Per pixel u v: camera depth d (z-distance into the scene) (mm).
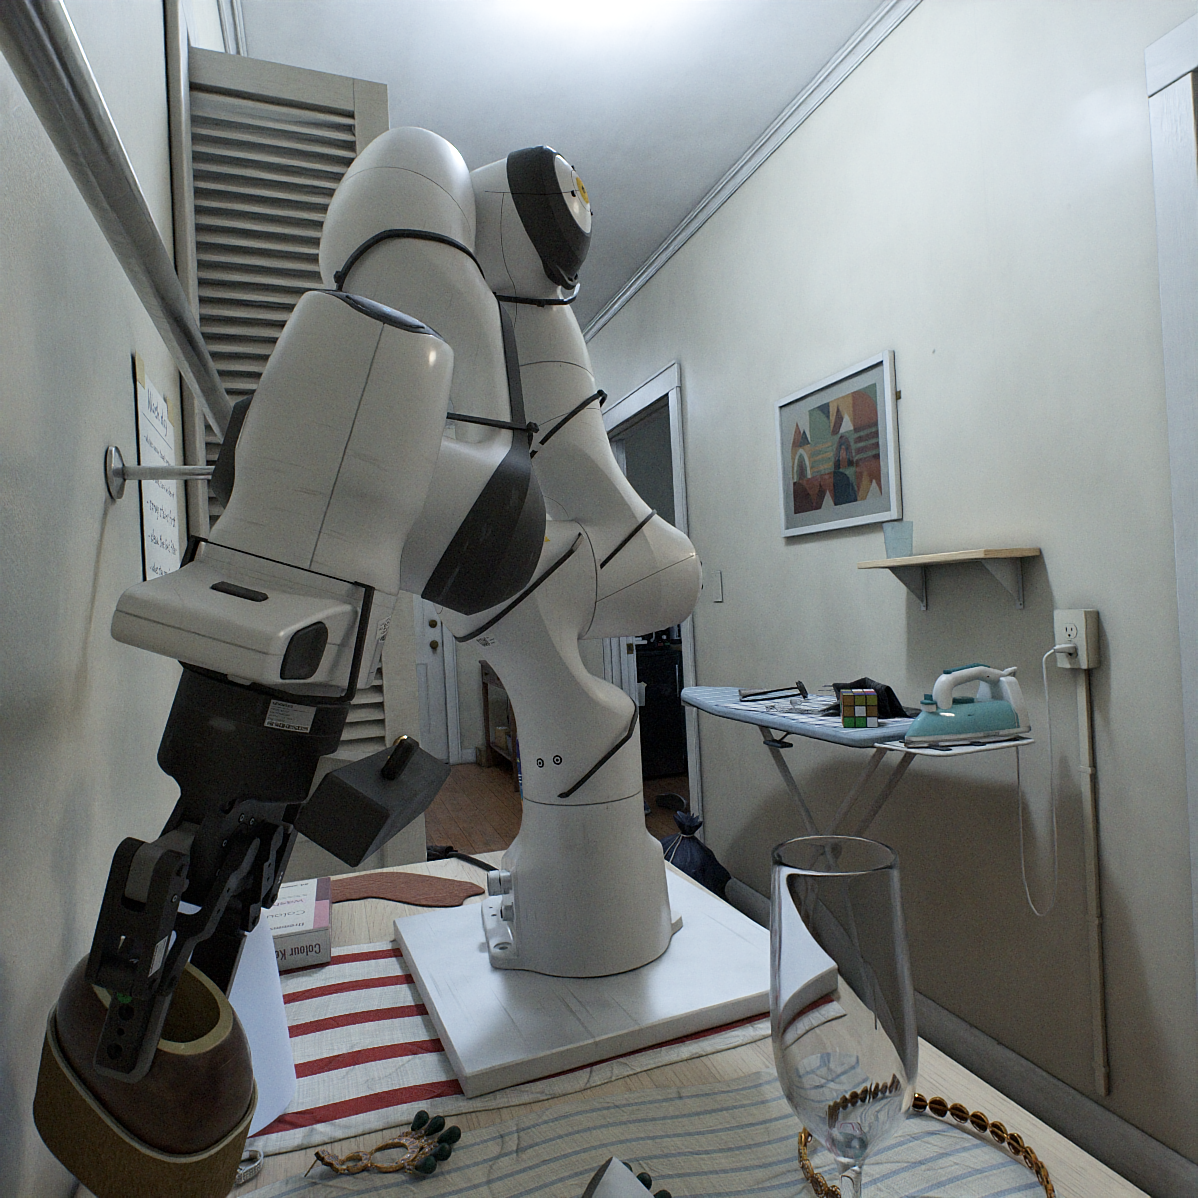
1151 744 1499
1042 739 1730
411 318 372
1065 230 1615
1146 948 1526
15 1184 400
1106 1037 1615
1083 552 1615
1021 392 1737
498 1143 497
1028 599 1747
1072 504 1633
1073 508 1632
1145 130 1449
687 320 3241
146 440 807
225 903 353
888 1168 458
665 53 2162
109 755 622
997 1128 475
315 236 1212
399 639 1245
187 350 361
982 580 1867
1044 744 1726
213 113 1159
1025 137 1692
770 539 2732
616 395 4031
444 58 2135
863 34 2101
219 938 403
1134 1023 1556
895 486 2102
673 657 5393
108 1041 326
